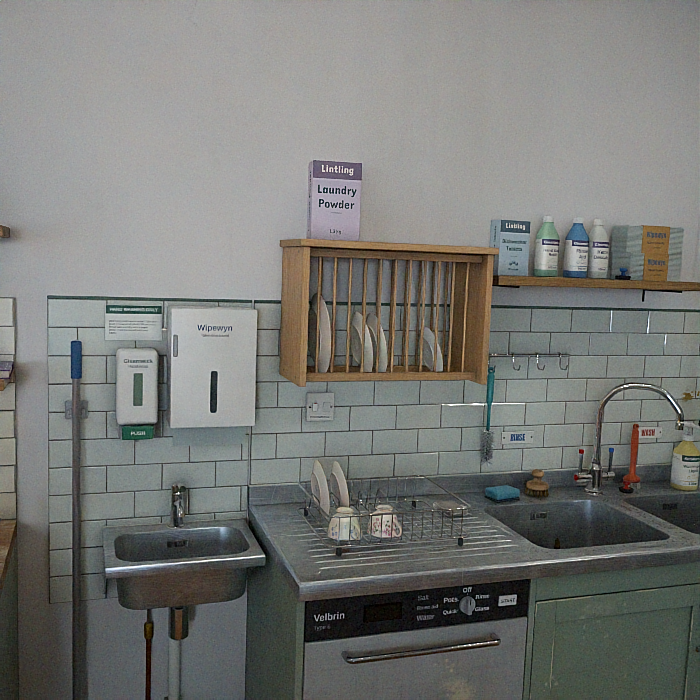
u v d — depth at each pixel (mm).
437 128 2472
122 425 2212
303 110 2336
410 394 2540
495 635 2031
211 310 2188
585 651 2155
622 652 2195
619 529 2502
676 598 2221
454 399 2591
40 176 2137
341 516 2010
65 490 2244
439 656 2005
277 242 2358
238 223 2316
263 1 2264
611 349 2757
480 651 2041
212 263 2306
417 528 2262
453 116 2484
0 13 2062
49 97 2121
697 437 2919
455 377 2351
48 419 2210
